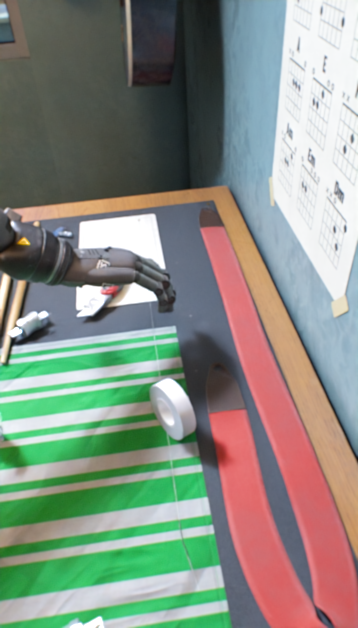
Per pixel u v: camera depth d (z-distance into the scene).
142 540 0.500
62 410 0.636
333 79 0.513
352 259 0.521
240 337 0.721
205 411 0.622
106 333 0.746
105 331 0.750
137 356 0.704
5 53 1.539
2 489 0.554
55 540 0.505
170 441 0.590
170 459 0.571
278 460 0.561
